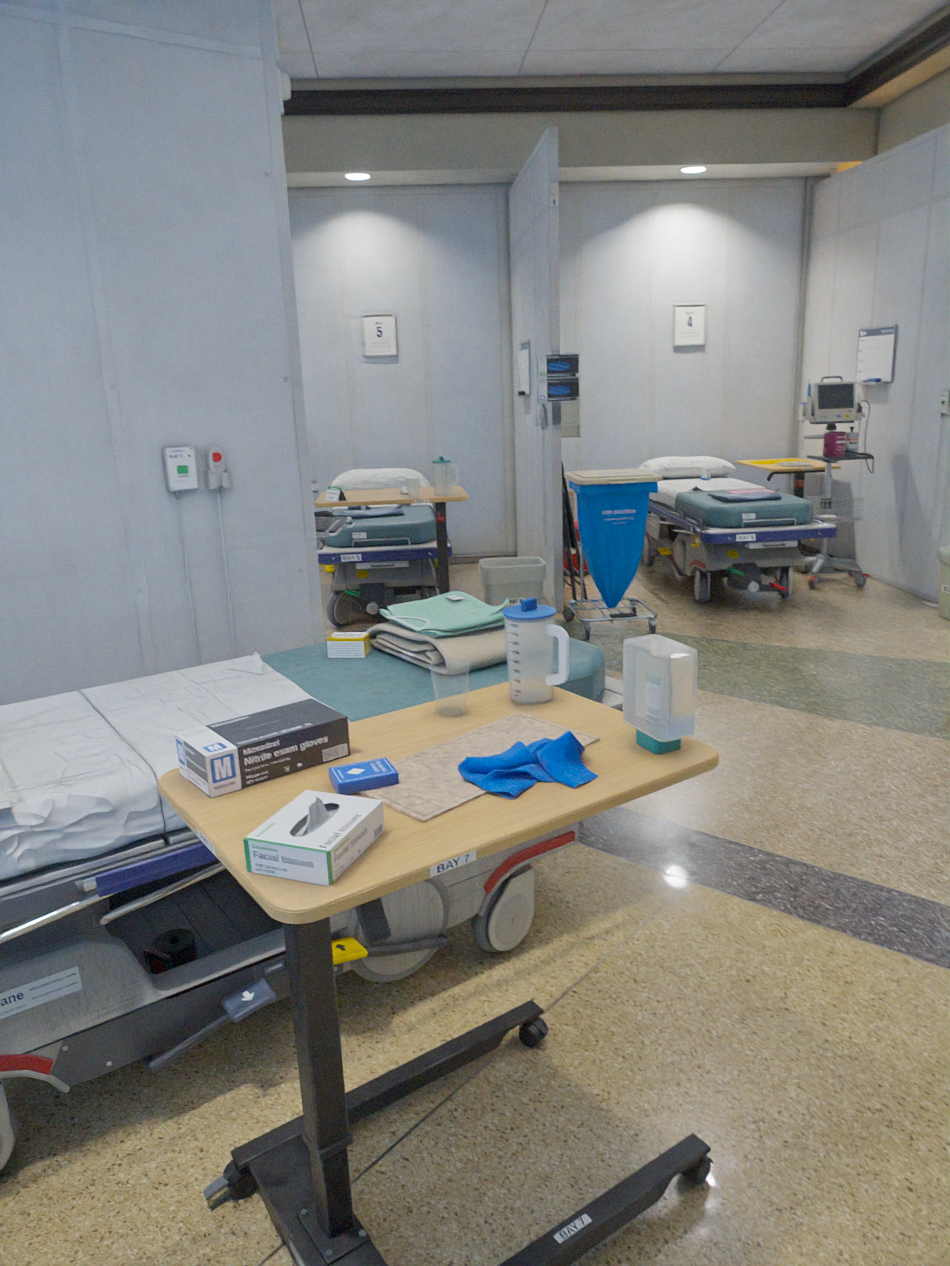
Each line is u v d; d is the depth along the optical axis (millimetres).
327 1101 1439
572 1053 2020
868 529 6459
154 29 2497
